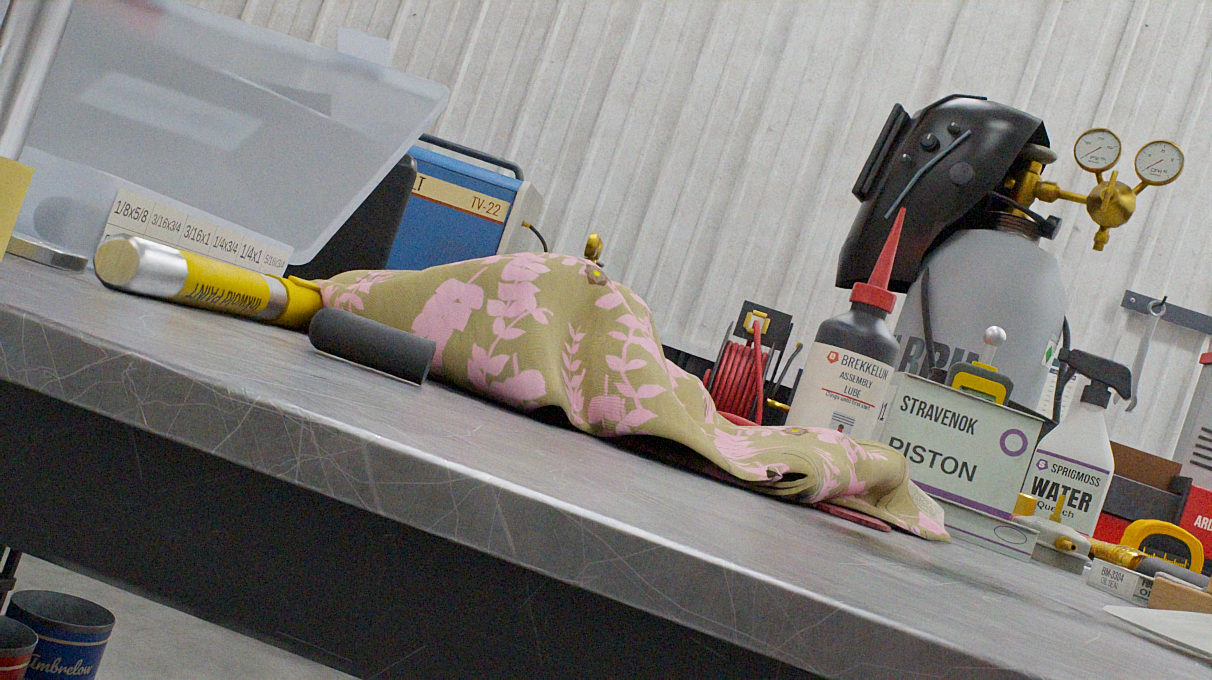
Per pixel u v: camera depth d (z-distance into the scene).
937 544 0.557
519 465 0.236
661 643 0.280
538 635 0.282
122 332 0.229
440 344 0.446
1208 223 3.608
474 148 3.810
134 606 3.195
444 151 3.817
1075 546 0.869
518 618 0.283
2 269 0.281
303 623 0.287
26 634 1.489
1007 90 3.681
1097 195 1.834
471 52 3.825
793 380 3.662
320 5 3.880
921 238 1.873
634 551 0.197
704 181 3.742
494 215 3.328
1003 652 0.202
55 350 0.208
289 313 0.454
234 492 0.291
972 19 3.702
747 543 0.238
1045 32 3.663
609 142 3.775
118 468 0.293
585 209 3.768
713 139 3.747
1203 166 3.616
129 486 0.293
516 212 3.320
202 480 0.291
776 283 3.704
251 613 0.289
